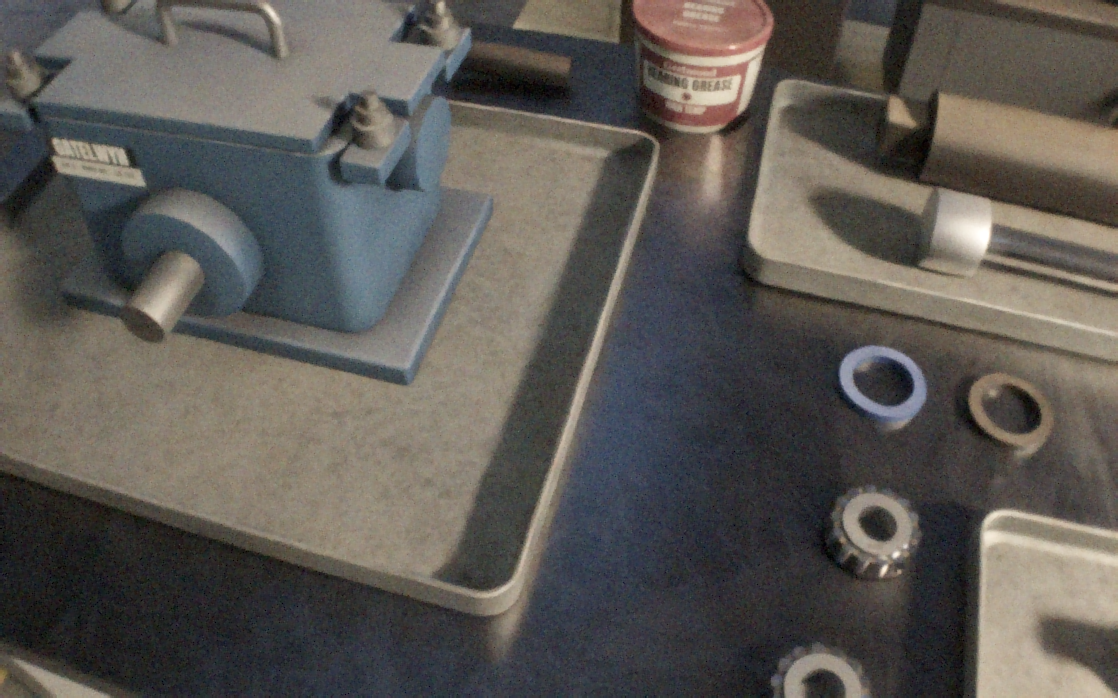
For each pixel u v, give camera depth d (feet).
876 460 1.911
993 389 2.027
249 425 1.954
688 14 2.485
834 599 1.712
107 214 1.930
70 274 2.250
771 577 1.744
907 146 2.383
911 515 1.767
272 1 1.933
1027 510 1.827
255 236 1.851
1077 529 1.706
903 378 2.051
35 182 2.420
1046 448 1.925
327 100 1.684
